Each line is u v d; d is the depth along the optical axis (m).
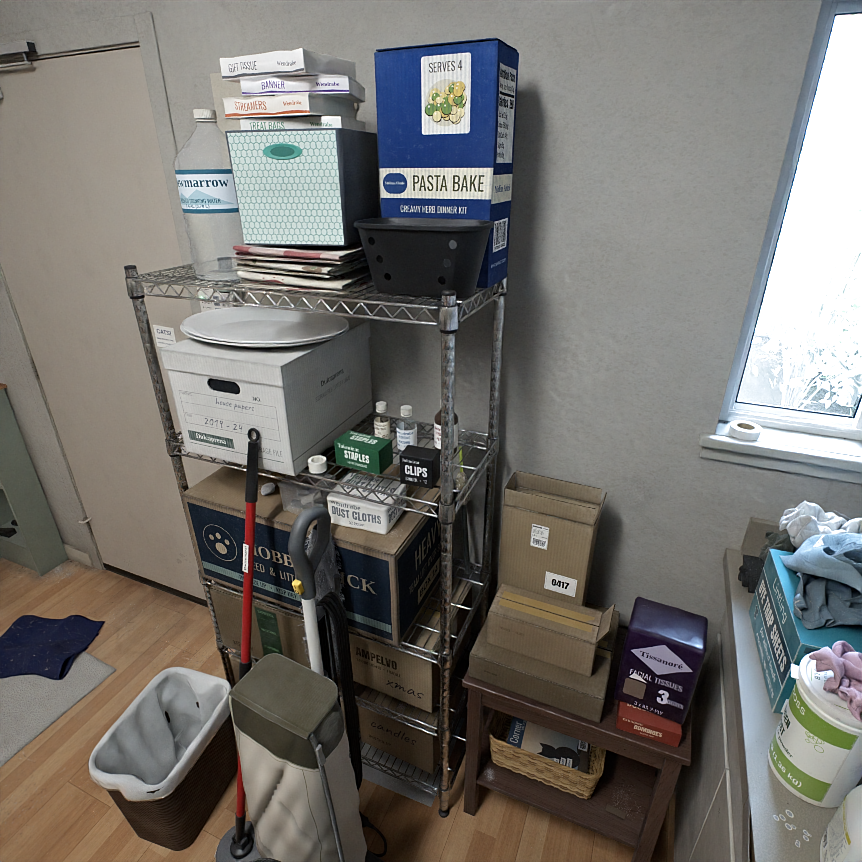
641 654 1.172
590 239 1.157
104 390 2.044
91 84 1.501
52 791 1.687
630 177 1.081
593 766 1.557
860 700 0.692
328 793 1.043
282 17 1.220
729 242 1.059
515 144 1.139
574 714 1.279
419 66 0.957
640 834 1.382
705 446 1.211
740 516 1.274
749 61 0.937
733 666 1.035
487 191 0.996
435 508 1.403
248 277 1.089
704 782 1.223
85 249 1.777
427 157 1.015
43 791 1.687
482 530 1.597
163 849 1.542
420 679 1.443
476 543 1.627
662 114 1.018
